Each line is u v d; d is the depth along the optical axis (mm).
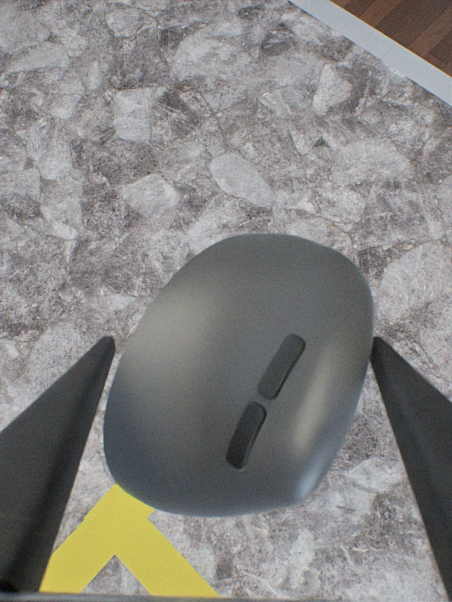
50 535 104
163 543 369
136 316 422
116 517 377
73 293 433
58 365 415
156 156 465
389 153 446
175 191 453
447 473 103
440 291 406
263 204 442
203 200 448
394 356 142
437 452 109
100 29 515
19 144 482
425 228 423
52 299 433
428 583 347
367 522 362
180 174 458
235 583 357
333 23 496
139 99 486
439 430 114
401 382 131
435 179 435
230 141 463
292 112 467
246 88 479
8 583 88
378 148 448
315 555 358
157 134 472
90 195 459
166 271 431
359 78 472
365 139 452
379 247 421
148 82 491
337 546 359
